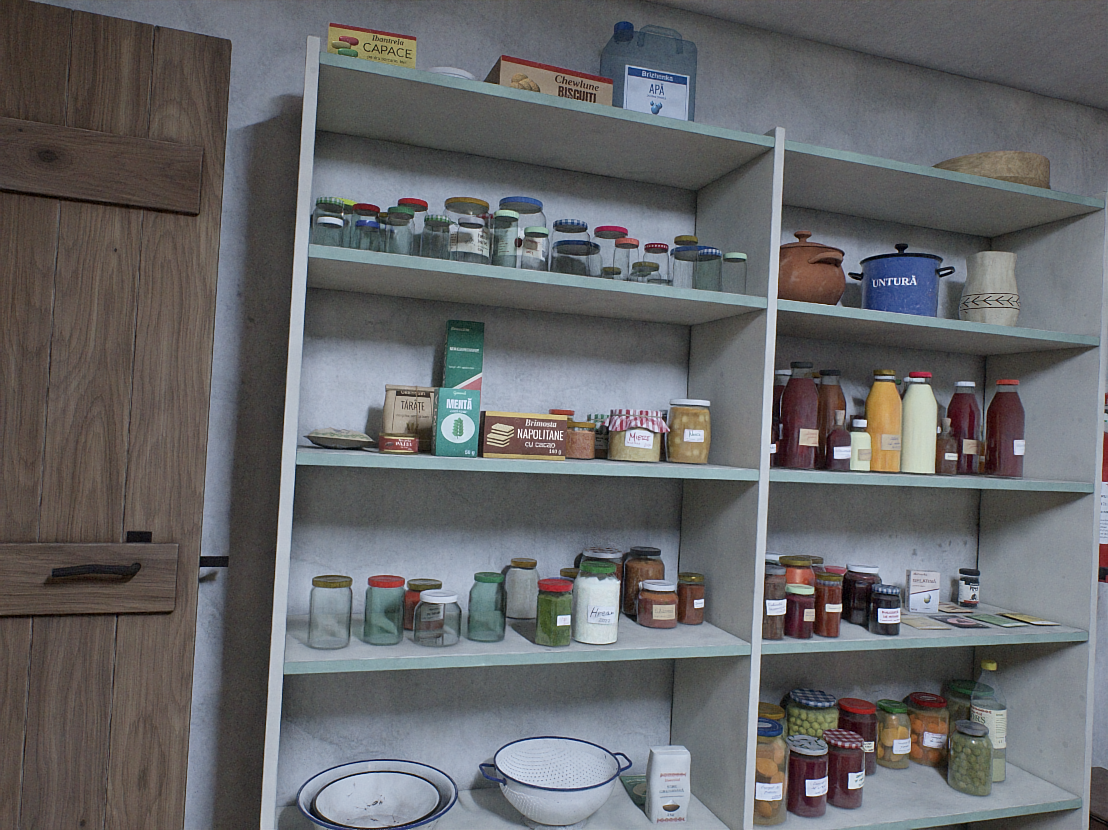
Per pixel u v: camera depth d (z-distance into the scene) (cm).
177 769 141.9
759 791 159.8
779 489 194.3
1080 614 184.3
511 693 173.6
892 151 205.2
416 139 162.9
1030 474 198.8
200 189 142.1
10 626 133.7
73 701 136.6
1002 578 204.9
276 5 158.8
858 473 164.2
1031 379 200.1
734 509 163.5
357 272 141.1
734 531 163.0
